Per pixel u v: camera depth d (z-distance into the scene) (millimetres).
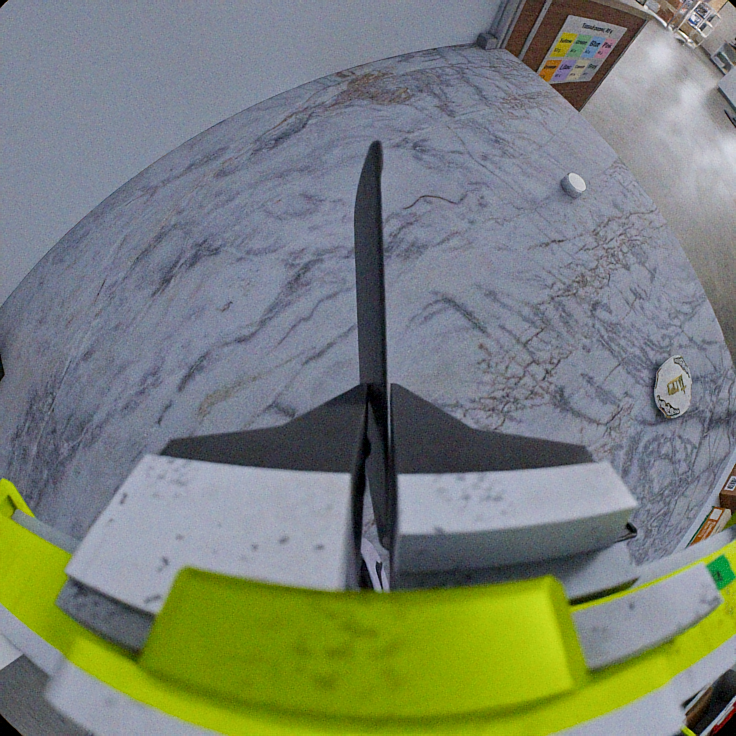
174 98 286
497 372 347
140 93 247
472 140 389
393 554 55
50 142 208
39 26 82
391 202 365
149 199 348
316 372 334
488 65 423
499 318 355
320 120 378
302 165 365
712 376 374
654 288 382
